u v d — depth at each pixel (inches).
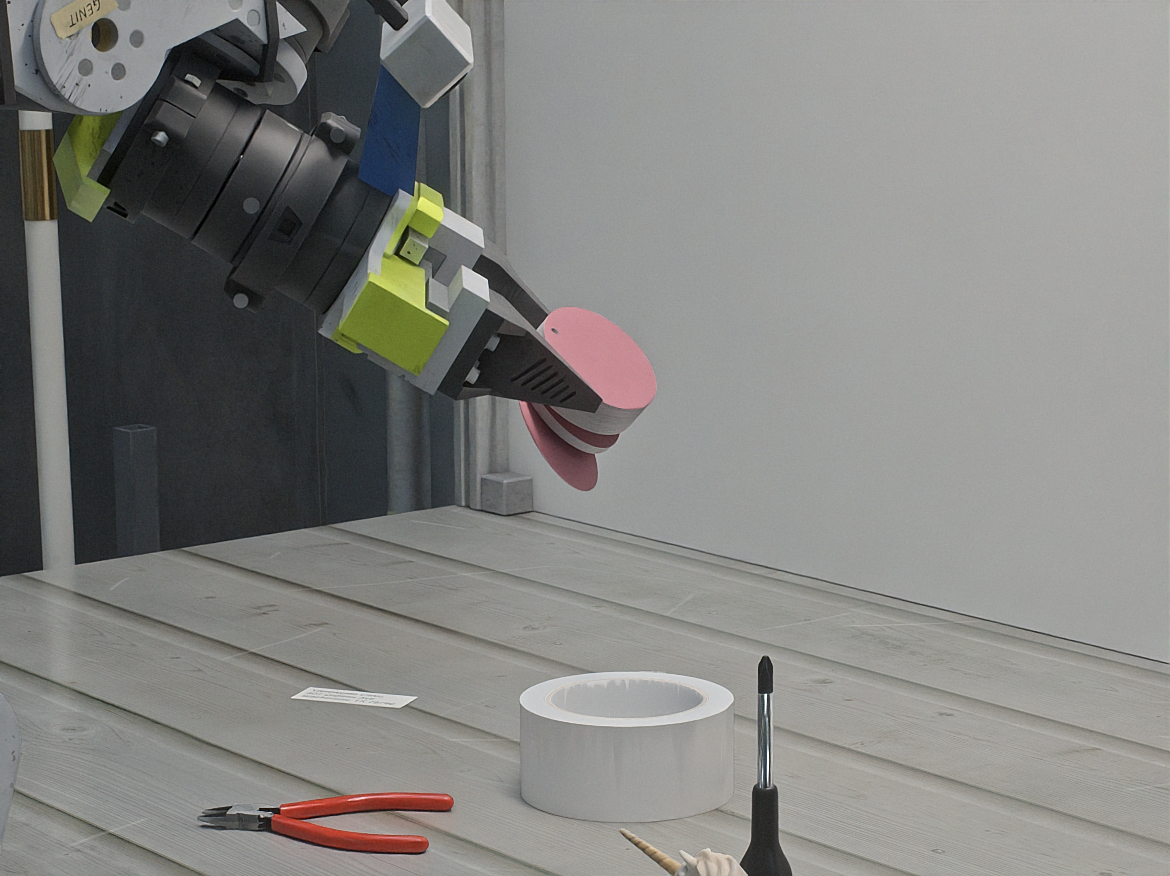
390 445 104.87
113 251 116.57
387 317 41.46
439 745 63.51
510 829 57.69
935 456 74.99
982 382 73.45
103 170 43.55
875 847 56.44
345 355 123.31
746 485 80.62
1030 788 60.14
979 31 72.21
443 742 63.74
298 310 109.07
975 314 73.38
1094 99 69.67
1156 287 68.87
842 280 76.85
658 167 81.92
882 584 76.99
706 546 82.18
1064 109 70.41
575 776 58.16
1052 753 62.61
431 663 70.41
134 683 68.77
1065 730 64.34
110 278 117.07
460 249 46.13
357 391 123.00
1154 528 69.74
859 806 59.02
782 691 67.69
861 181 75.91
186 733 64.57
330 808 58.53
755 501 80.41
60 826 58.07
